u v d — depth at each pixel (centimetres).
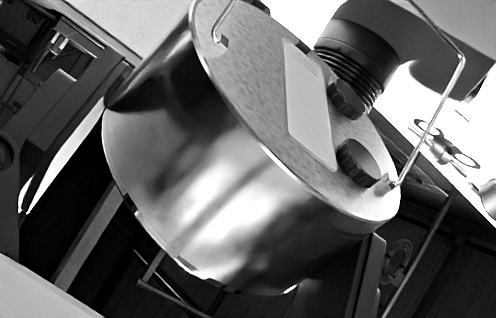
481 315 482.5
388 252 298.4
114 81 14.1
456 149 97.1
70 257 244.2
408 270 313.9
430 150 97.1
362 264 15.2
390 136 450.3
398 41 48.5
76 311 10.1
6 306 9.4
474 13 42.1
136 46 218.1
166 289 862.6
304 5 53.2
